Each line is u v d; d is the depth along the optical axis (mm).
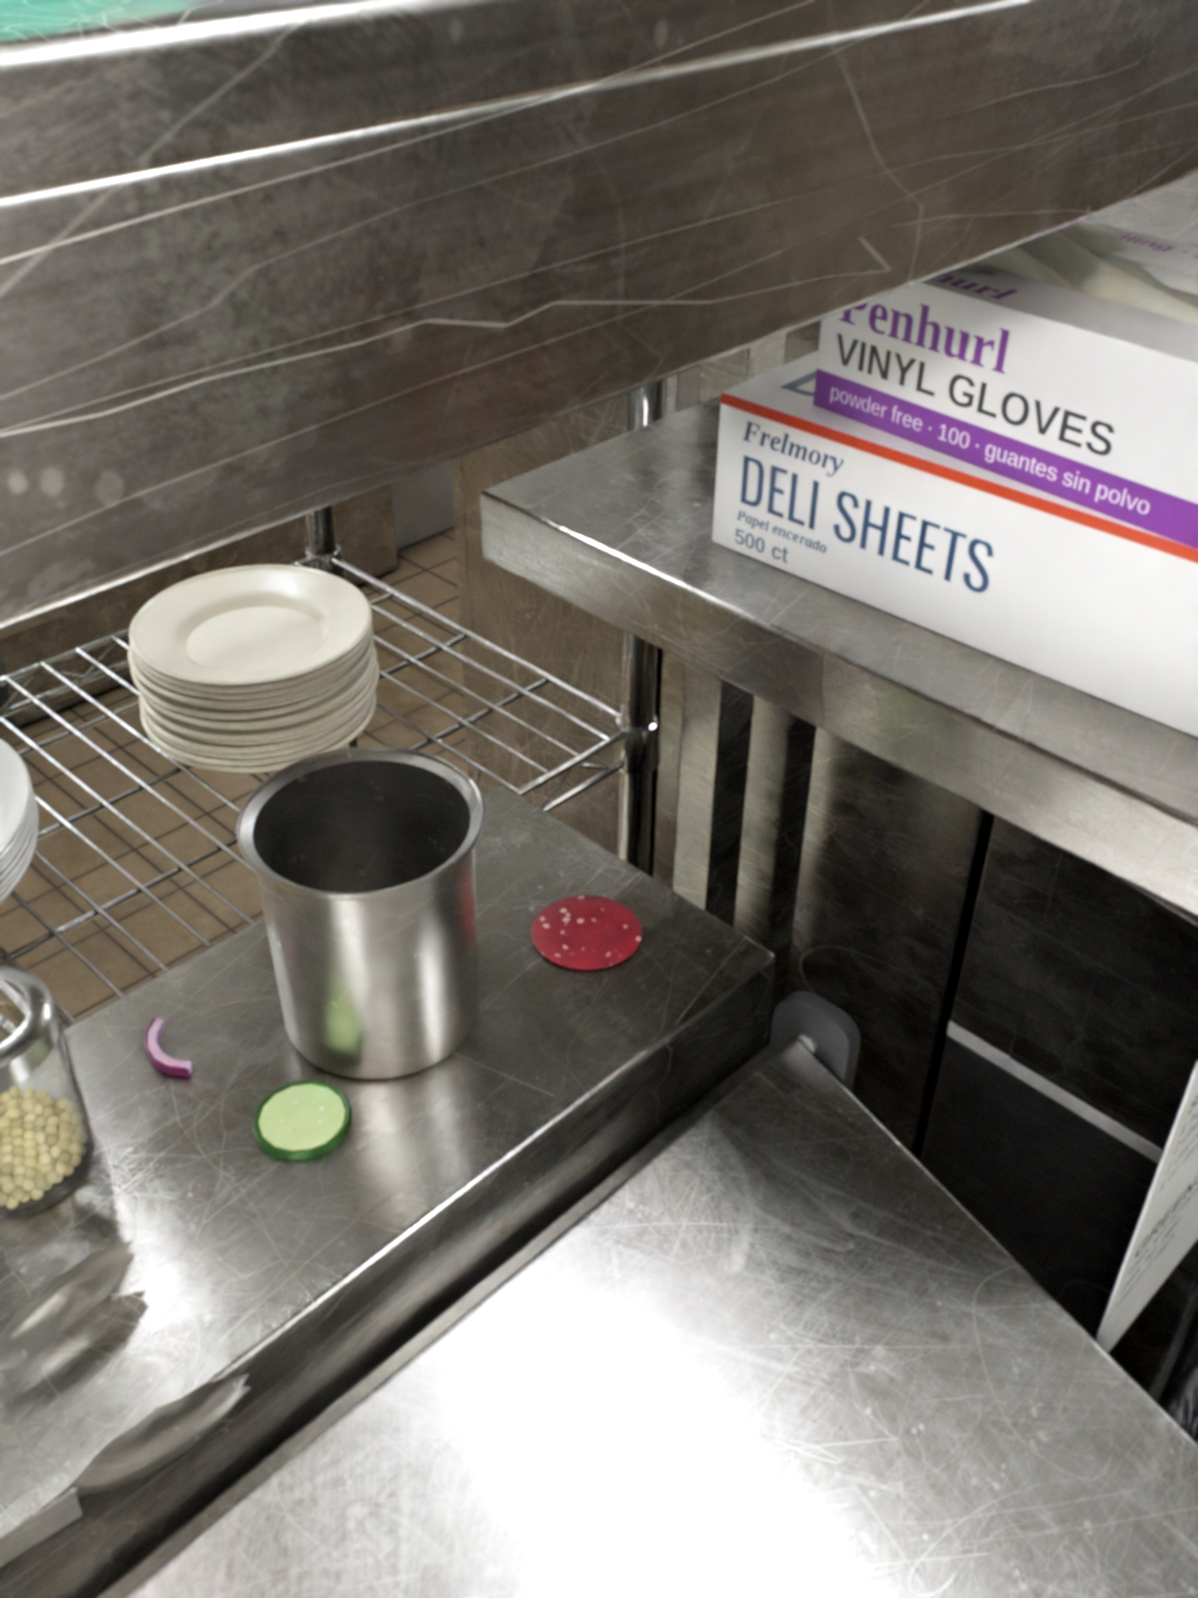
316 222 132
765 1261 663
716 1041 740
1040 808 575
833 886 1255
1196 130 247
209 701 961
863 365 615
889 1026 1281
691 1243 660
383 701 3148
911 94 187
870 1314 660
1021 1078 1192
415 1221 613
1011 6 194
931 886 1172
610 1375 614
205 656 1007
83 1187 625
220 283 128
